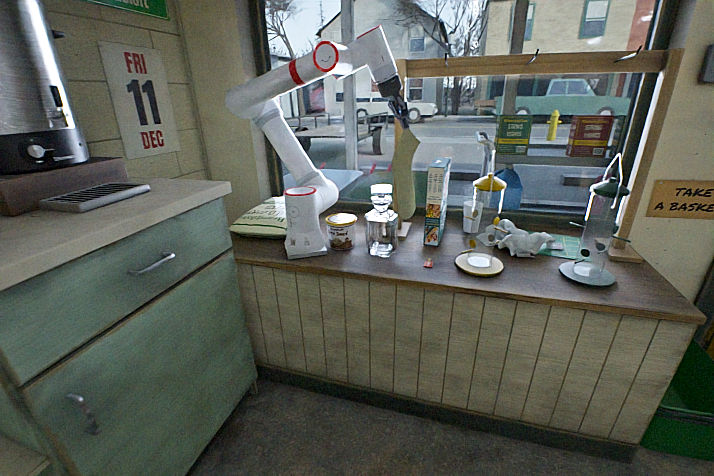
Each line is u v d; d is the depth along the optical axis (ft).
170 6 4.512
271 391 4.461
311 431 3.899
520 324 3.182
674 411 3.128
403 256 3.798
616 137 4.832
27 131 2.462
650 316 2.730
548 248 3.873
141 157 4.349
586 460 3.458
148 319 2.595
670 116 3.425
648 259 4.030
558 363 3.221
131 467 2.537
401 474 3.412
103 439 2.296
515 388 3.487
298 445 3.738
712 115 3.308
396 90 3.321
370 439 3.787
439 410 3.885
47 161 2.592
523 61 3.379
